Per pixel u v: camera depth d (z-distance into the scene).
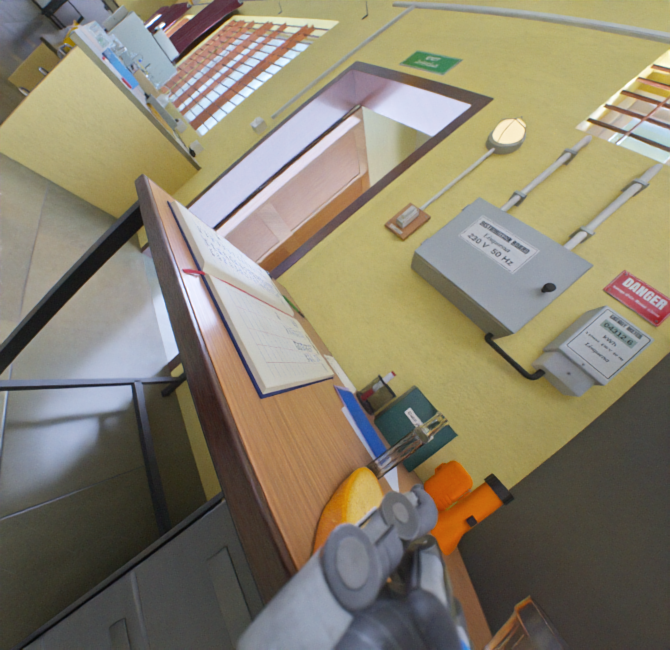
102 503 0.471
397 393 0.602
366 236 0.800
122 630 0.144
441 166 0.794
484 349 0.568
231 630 0.125
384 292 0.708
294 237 2.002
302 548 0.120
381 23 1.299
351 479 0.189
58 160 0.965
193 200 1.273
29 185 0.866
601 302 0.515
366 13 1.415
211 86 1.920
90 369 0.641
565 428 0.466
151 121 1.075
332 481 0.195
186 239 0.289
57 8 3.224
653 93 0.764
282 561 0.106
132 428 0.635
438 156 0.813
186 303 0.193
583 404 0.469
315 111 1.272
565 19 0.825
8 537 0.334
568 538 0.306
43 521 0.381
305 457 0.186
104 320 0.789
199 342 0.172
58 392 0.536
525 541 0.347
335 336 0.714
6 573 0.309
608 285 0.517
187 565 0.147
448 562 0.288
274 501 0.128
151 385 0.783
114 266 1.016
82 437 0.520
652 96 0.762
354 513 0.157
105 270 0.950
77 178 1.055
